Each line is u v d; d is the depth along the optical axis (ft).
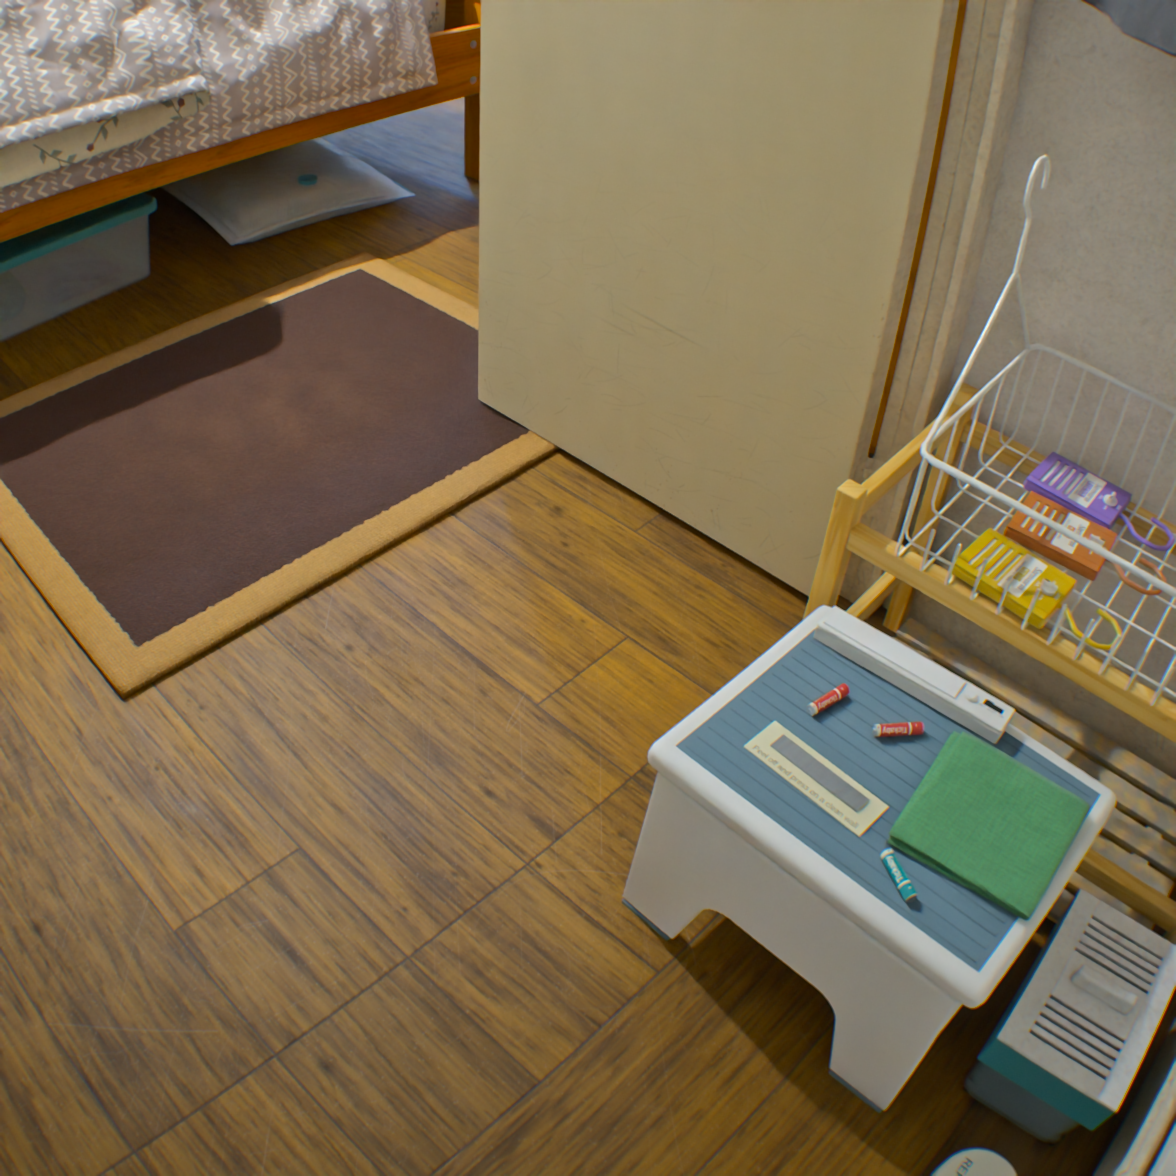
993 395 3.473
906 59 2.936
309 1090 2.589
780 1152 2.428
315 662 3.919
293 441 5.032
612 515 4.643
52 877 3.097
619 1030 2.759
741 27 3.322
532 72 4.112
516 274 4.701
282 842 3.270
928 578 2.847
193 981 2.844
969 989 2.076
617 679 3.873
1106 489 3.069
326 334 5.860
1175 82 2.546
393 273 6.443
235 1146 2.435
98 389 5.384
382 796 3.434
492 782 3.491
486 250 4.784
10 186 5.029
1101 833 3.172
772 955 2.942
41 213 5.409
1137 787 3.314
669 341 4.186
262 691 3.795
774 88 3.337
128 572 4.261
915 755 2.626
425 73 6.669
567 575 4.329
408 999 2.837
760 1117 2.519
